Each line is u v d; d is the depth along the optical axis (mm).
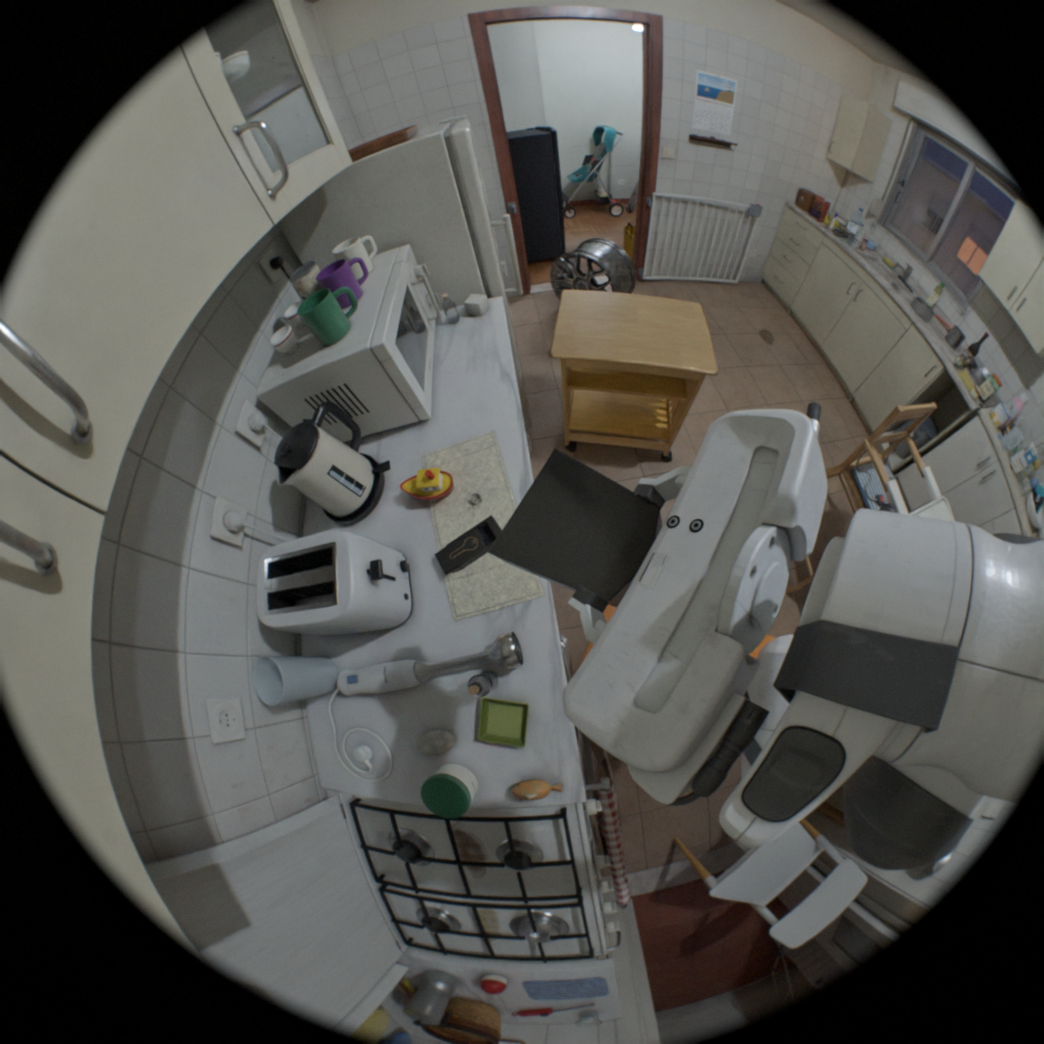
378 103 774
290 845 257
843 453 1517
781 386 1744
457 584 609
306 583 442
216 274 191
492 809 468
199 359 399
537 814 458
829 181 1085
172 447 346
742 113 840
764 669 336
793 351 1854
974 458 679
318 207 530
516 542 239
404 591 575
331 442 563
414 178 546
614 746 112
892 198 724
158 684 223
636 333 1065
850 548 70
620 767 1106
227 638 403
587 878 375
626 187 2798
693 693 104
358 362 545
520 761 471
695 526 153
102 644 147
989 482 582
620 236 2601
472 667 548
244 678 409
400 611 548
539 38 1020
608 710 127
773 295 2120
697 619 126
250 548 523
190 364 377
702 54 512
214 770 245
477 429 741
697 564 140
